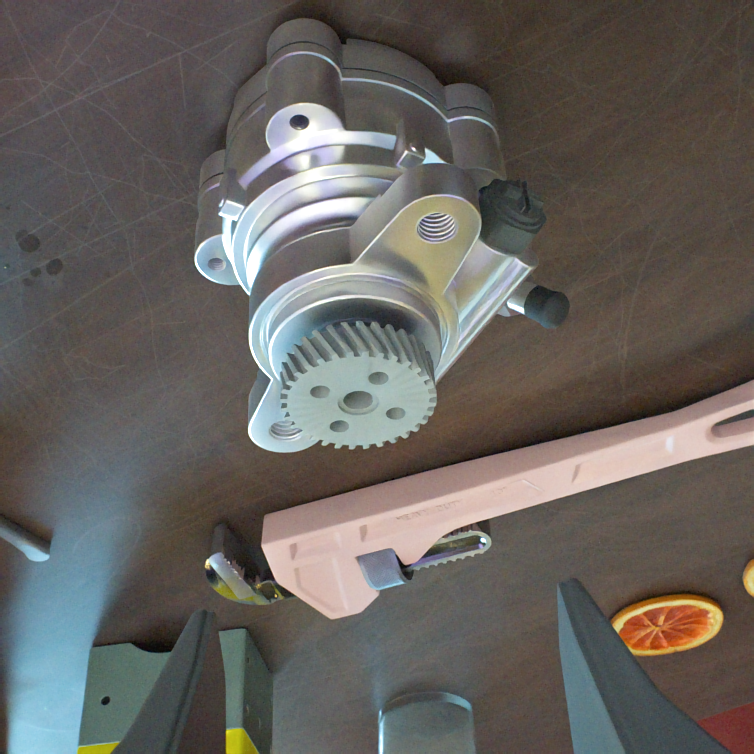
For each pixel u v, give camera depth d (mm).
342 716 729
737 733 1089
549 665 692
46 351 475
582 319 475
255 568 581
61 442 518
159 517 564
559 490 529
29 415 504
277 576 565
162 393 497
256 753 625
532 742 769
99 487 544
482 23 373
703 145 413
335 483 550
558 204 430
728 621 663
